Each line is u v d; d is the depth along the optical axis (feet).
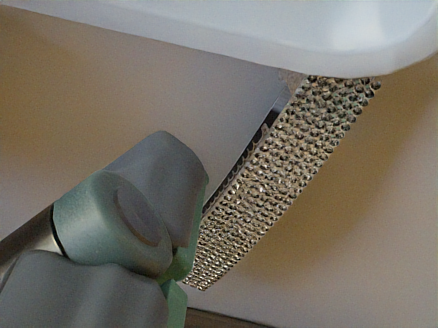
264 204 0.713
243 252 0.764
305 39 0.576
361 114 0.696
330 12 0.580
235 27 0.577
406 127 0.697
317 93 0.637
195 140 0.751
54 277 0.380
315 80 0.632
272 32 0.577
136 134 0.759
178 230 0.445
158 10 0.579
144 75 0.710
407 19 0.554
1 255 0.413
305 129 0.656
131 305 0.376
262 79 0.690
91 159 0.793
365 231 0.792
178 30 0.583
